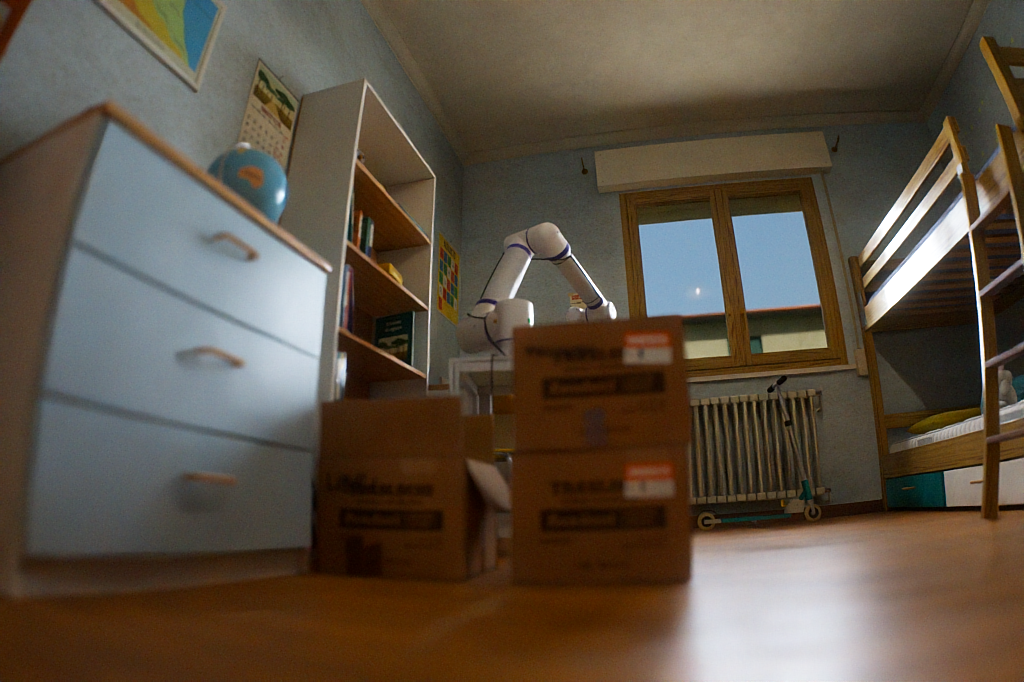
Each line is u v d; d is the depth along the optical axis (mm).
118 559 813
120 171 843
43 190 791
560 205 4101
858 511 3084
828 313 3436
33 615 535
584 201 4064
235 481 1050
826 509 3139
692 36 3109
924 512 2413
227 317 1134
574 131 4088
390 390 2609
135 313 878
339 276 1898
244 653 556
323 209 1994
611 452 1270
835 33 2945
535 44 3220
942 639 463
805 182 3699
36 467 656
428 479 1360
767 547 1728
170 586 918
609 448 1271
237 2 1768
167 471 920
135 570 845
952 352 3160
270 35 1982
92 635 516
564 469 1287
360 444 1420
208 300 1068
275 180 1460
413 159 2691
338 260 1916
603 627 751
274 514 1212
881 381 3248
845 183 3621
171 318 965
